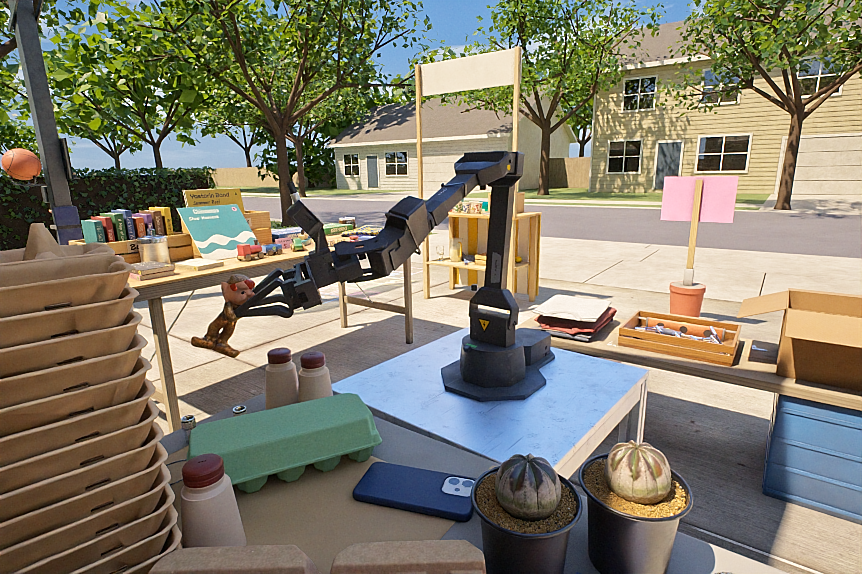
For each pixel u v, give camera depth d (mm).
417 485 600
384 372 1030
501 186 911
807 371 1598
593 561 487
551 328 2072
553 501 430
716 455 1936
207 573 398
